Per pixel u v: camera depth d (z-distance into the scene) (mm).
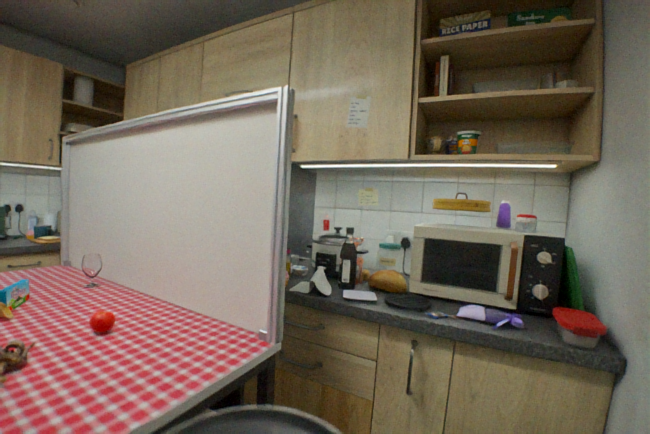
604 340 710
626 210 680
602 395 659
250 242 857
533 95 937
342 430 991
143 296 1103
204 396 581
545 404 717
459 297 973
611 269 736
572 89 878
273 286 792
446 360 830
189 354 708
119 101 2479
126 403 513
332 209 1607
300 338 1056
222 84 1521
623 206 696
